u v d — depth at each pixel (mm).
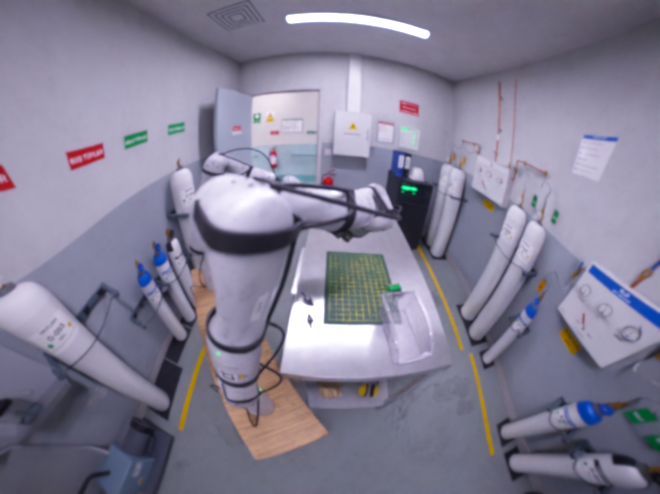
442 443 643
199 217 144
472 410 804
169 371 1024
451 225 2314
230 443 680
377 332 664
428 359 550
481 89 1092
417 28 629
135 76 388
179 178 1208
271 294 214
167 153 1134
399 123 2197
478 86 1115
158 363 1007
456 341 1469
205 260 892
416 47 1006
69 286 299
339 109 2163
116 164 586
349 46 1361
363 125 2159
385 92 1944
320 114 2207
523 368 702
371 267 964
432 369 517
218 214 138
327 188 249
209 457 513
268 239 157
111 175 569
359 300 789
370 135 2350
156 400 636
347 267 958
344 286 853
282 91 2006
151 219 1119
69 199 281
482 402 828
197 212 148
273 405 523
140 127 684
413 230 2473
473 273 1903
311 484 490
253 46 1185
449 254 2521
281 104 3294
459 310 1786
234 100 1603
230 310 177
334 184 2794
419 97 1900
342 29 931
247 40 994
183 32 468
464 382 1076
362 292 826
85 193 383
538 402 389
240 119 1920
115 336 601
